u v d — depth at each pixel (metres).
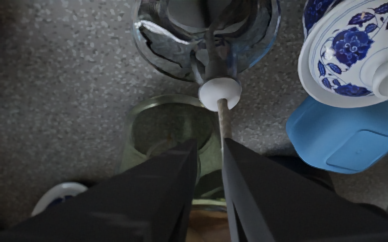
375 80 0.238
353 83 0.257
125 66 0.316
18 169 0.370
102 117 0.347
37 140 0.350
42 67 0.301
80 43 0.294
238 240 0.084
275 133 0.406
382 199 0.549
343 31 0.239
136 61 0.314
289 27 0.321
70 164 0.379
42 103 0.324
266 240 0.060
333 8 0.232
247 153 0.094
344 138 0.355
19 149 0.353
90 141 0.363
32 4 0.266
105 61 0.309
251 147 0.413
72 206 0.063
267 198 0.069
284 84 0.362
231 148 0.098
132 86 0.330
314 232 0.058
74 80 0.315
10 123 0.331
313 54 0.254
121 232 0.056
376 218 0.062
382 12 0.234
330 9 0.243
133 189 0.071
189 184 0.096
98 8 0.278
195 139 0.106
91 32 0.290
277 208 0.065
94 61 0.307
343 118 0.348
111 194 0.069
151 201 0.067
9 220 0.422
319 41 0.248
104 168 0.392
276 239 0.055
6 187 0.385
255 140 0.407
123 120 0.354
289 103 0.380
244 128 0.391
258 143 0.411
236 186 0.087
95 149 0.372
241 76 0.346
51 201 0.387
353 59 0.244
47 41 0.287
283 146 0.423
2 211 0.409
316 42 0.249
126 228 0.057
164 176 0.079
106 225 0.058
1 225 0.426
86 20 0.283
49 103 0.325
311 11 0.265
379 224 0.060
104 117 0.347
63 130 0.348
